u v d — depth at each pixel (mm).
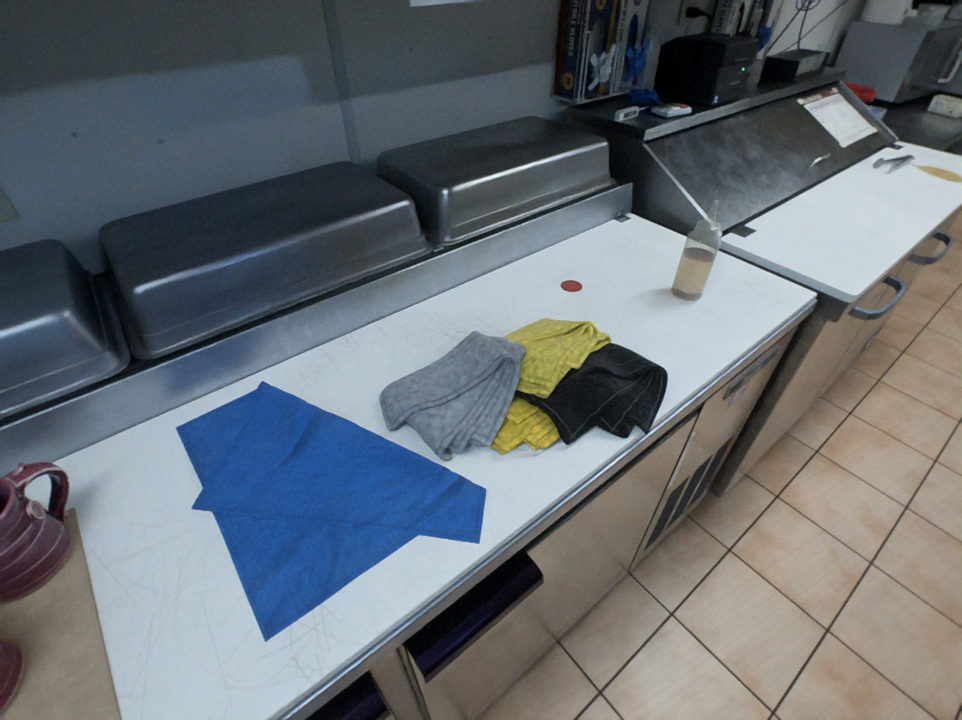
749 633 1302
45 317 591
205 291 694
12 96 681
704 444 1031
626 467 762
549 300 925
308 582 522
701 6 1504
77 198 792
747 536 1515
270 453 653
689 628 1314
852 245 1084
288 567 535
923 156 1535
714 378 775
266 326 762
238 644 476
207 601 508
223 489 610
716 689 1204
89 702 435
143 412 695
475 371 680
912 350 2188
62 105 721
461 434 643
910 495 1617
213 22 783
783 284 963
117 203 831
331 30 896
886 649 1263
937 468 1697
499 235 987
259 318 752
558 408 658
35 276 660
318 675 456
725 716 1161
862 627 1306
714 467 1280
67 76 707
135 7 715
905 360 2136
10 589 491
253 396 736
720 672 1233
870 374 2070
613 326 863
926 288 2576
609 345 761
